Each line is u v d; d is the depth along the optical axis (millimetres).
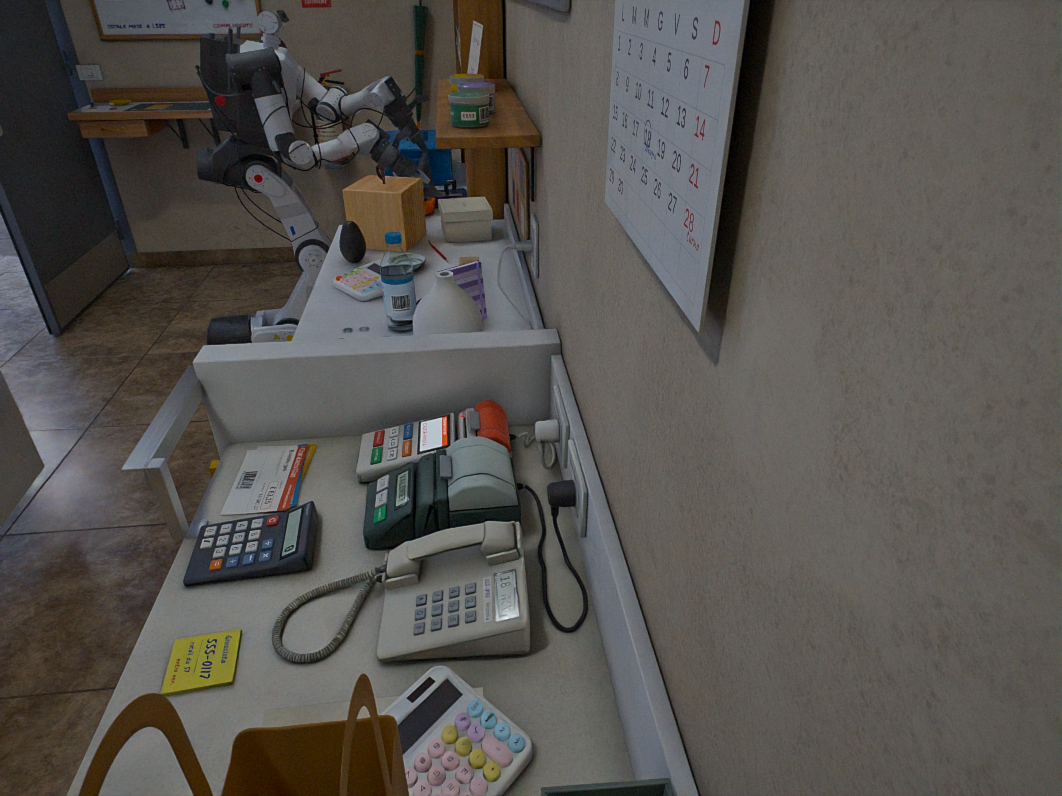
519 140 1268
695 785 552
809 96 321
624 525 768
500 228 2078
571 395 1061
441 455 1000
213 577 913
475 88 1409
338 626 860
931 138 241
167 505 959
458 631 802
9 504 2137
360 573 936
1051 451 198
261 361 1124
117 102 3684
